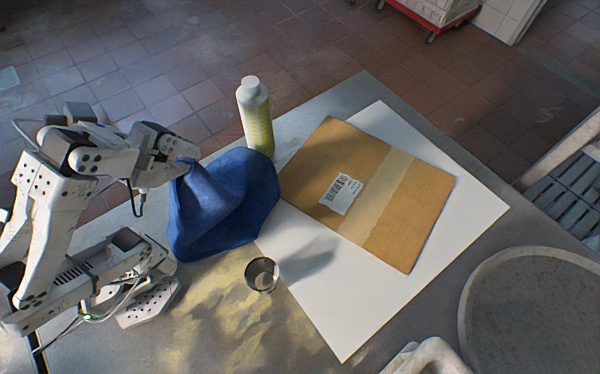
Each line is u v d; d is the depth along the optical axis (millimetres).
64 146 250
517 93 1920
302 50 2103
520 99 1893
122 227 391
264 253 511
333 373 429
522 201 567
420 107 1850
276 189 558
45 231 258
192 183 424
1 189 1545
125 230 384
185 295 479
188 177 414
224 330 455
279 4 2370
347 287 485
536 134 1757
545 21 2295
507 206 559
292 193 561
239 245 513
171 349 442
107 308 424
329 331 453
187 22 2244
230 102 1857
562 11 2360
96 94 1877
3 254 277
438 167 599
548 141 1734
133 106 1831
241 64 2025
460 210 554
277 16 2292
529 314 453
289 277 492
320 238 525
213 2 2374
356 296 478
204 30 2203
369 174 583
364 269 499
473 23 2263
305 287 484
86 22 2236
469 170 600
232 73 1981
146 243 383
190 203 457
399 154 608
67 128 275
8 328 272
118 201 1518
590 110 1854
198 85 1924
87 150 253
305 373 429
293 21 2265
